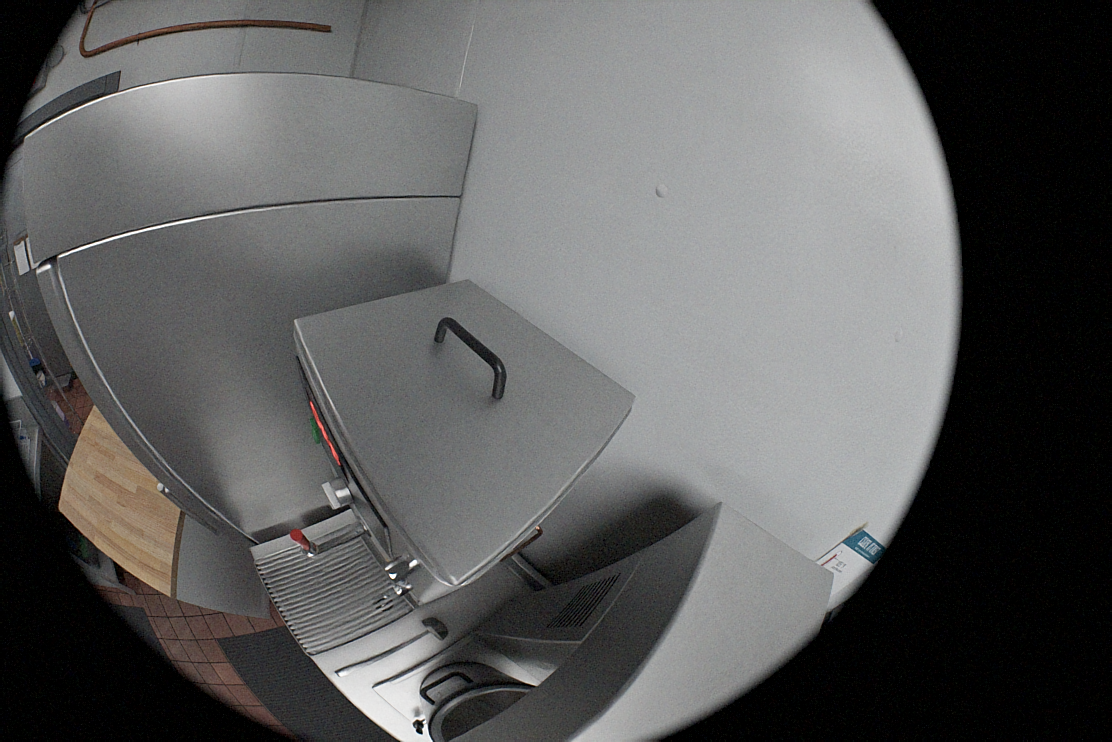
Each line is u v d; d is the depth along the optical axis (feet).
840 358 0.467
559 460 0.732
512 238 1.571
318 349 0.927
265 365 1.297
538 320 1.543
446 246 1.827
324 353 0.919
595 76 1.020
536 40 1.162
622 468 1.264
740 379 0.813
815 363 0.559
